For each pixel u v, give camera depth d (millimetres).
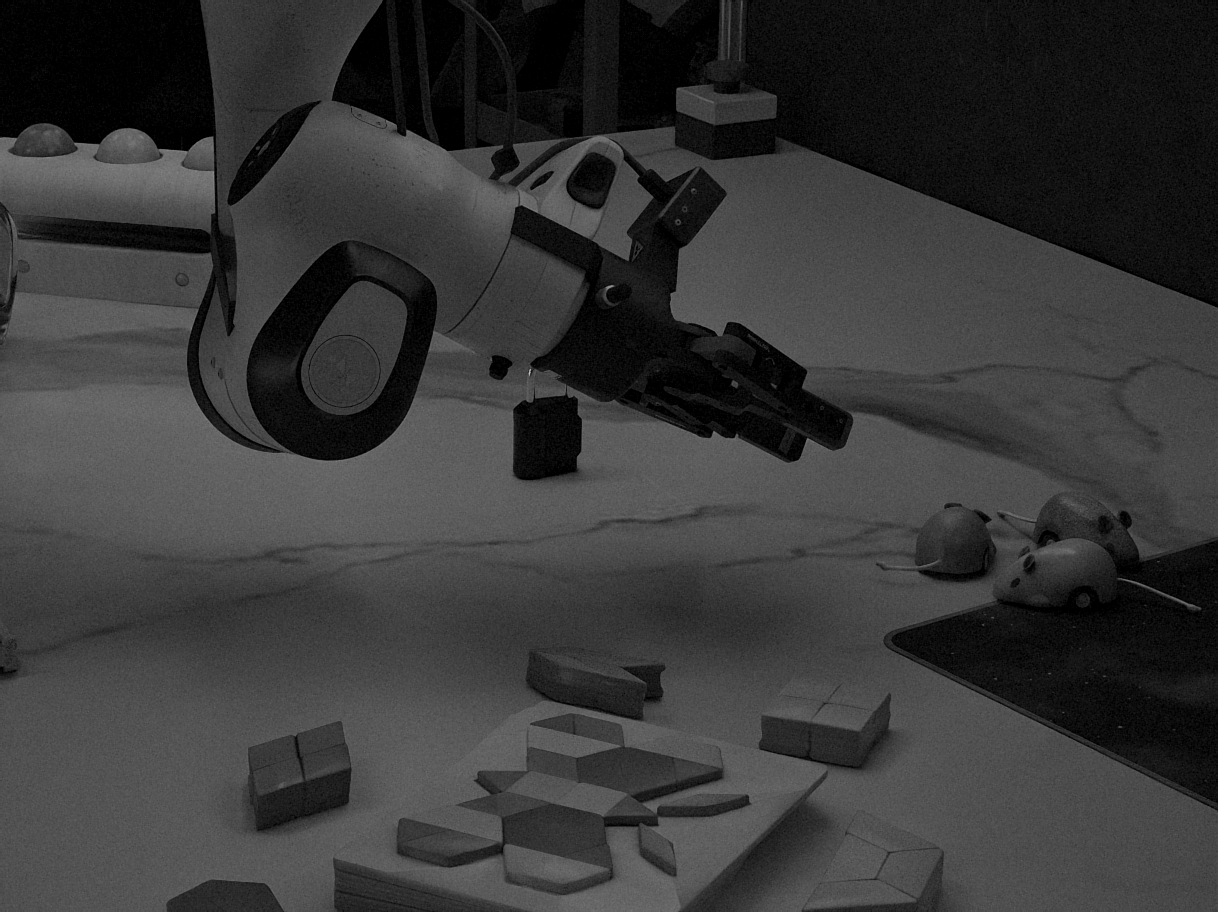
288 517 1727
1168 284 2238
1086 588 1600
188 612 1585
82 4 6220
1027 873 1310
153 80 6349
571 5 5081
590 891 1234
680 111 2644
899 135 2530
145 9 6291
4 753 1411
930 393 1975
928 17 2462
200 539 1690
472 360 2028
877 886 1253
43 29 6196
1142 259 2260
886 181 2545
